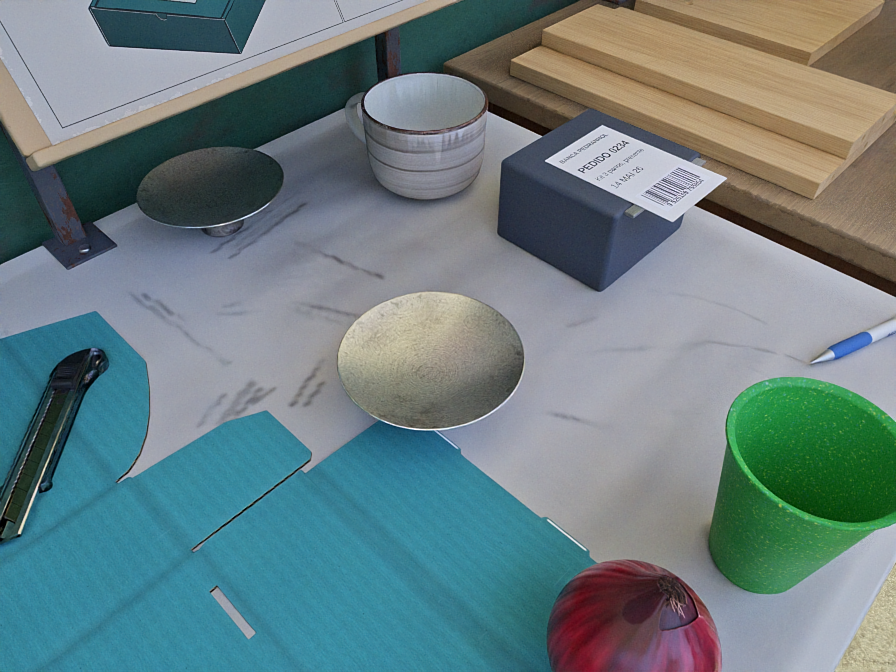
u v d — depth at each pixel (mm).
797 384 351
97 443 451
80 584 385
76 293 556
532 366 500
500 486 427
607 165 544
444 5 522
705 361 503
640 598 295
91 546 401
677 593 292
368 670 353
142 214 629
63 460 442
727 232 608
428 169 597
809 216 624
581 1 976
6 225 600
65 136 389
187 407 475
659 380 490
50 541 403
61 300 550
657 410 472
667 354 507
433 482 429
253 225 617
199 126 686
